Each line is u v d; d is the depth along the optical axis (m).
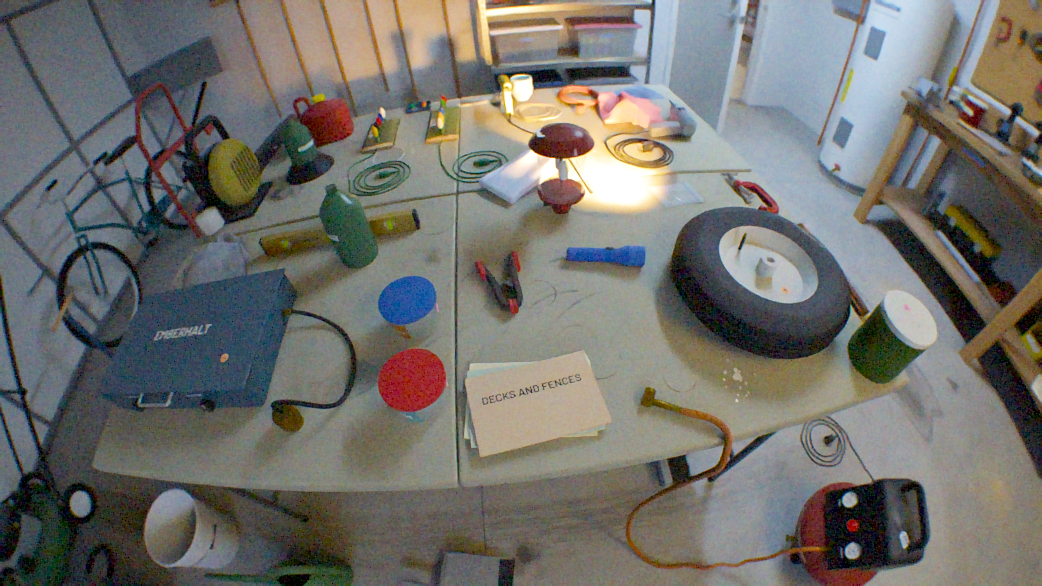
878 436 1.133
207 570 1.006
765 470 1.149
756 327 0.593
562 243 0.878
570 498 1.183
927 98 1.159
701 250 0.701
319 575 0.896
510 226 0.931
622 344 0.692
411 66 2.744
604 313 0.741
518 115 1.361
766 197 0.932
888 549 0.624
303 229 0.923
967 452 0.973
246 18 2.168
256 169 1.133
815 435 1.195
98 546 0.965
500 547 1.095
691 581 0.958
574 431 0.577
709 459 1.210
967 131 1.055
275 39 2.358
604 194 0.992
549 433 0.578
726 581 0.937
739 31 1.897
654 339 0.693
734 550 0.996
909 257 1.731
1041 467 0.777
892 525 0.656
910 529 0.631
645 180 1.026
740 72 3.835
